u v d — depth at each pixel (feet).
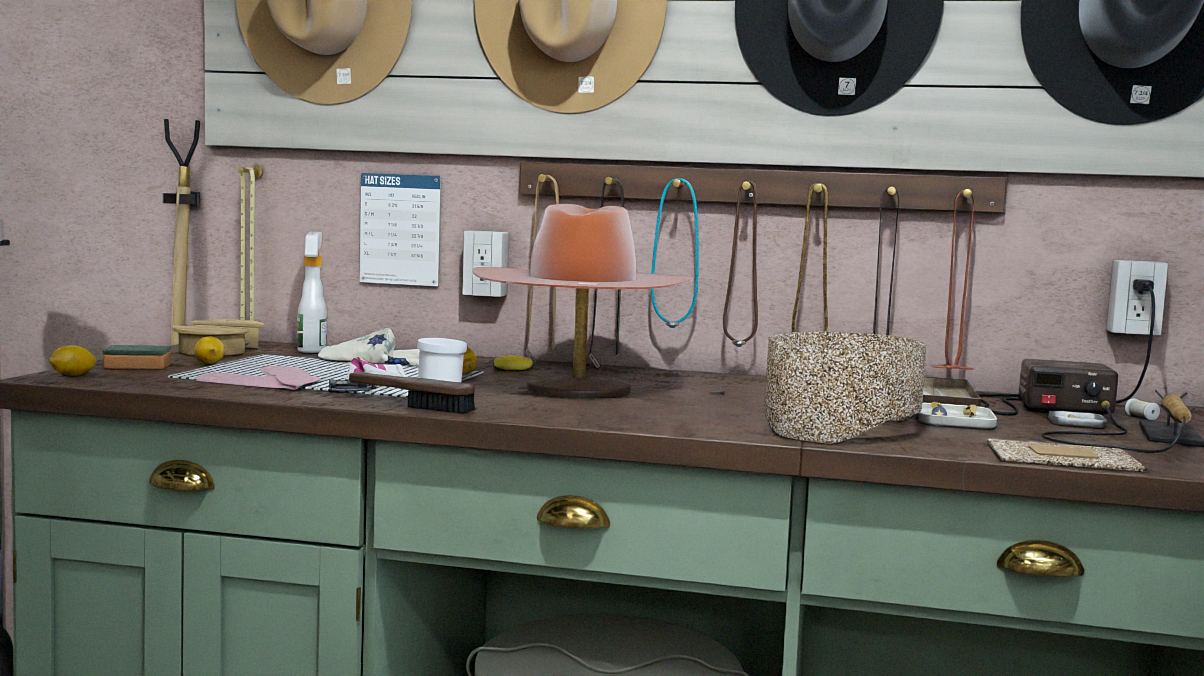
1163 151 6.335
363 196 7.357
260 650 5.706
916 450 4.970
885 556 5.003
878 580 5.020
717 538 5.147
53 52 7.719
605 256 5.832
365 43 7.182
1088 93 6.369
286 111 7.354
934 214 6.677
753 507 5.099
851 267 6.804
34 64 7.757
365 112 7.246
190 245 7.666
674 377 6.752
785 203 6.775
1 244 7.425
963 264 6.674
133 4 7.565
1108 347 6.562
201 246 7.650
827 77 6.639
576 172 7.011
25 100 7.799
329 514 5.524
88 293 7.857
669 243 7.010
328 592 5.568
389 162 7.322
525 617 7.404
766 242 6.890
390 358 6.664
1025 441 5.270
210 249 7.639
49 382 5.777
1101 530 4.810
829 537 5.044
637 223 7.037
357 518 5.497
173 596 5.743
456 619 6.857
